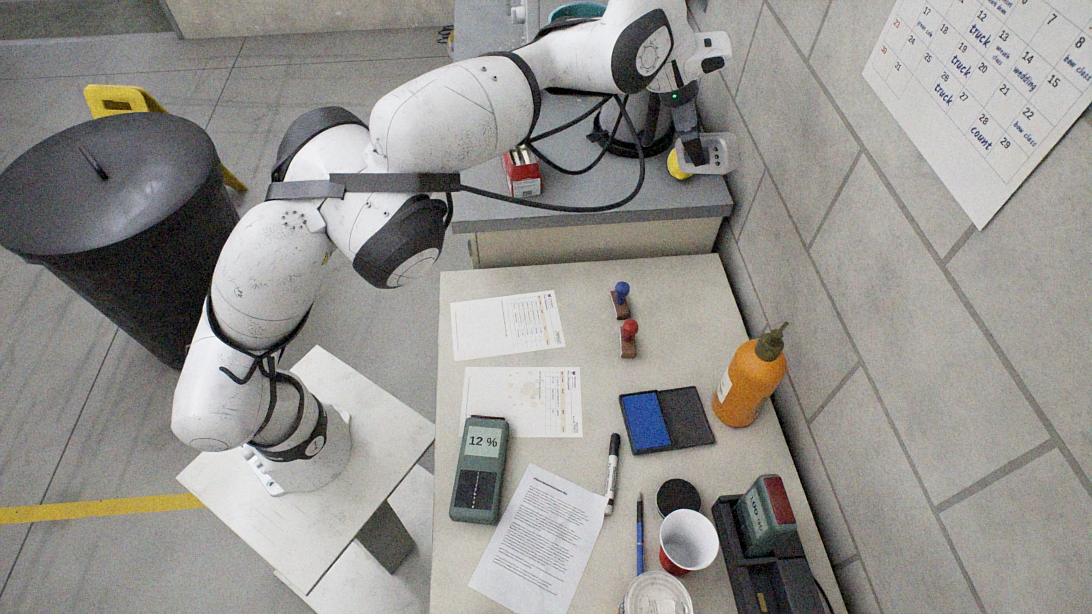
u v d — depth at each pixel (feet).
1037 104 1.651
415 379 6.352
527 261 4.193
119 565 5.223
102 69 10.232
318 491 3.324
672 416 3.347
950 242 2.027
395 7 10.682
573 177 3.948
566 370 3.551
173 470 5.756
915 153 2.169
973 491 2.001
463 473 3.052
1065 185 1.595
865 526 2.660
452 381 3.515
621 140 4.013
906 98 2.183
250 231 1.900
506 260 4.166
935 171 2.061
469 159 2.020
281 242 1.909
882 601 2.569
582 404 3.411
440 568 2.873
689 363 3.572
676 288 3.932
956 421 2.057
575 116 4.368
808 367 3.083
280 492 3.291
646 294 3.903
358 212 1.948
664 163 4.026
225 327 2.147
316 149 1.991
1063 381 1.641
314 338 6.697
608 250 4.166
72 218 4.674
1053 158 1.625
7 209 4.766
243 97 9.659
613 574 2.847
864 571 2.693
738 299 3.983
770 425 3.316
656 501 3.014
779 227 3.304
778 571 2.678
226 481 3.366
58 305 7.035
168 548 5.307
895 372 2.372
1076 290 1.585
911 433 2.300
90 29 11.094
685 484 3.032
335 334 6.728
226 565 5.212
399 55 10.398
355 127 2.076
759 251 3.592
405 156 1.886
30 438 5.982
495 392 3.465
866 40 2.411
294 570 3.069
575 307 3.844
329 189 1.949
